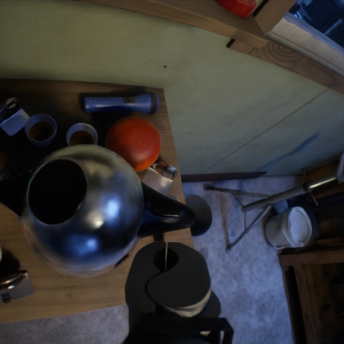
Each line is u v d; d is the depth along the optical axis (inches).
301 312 63.66
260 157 53.89
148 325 4.37
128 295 5.50
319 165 77.05
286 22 17.68
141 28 15.81
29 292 13.08
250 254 63.61
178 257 7.62
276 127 37.94
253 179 73.85
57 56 16.63
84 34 15.26
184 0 9.08
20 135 16.33
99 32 15.40
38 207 7.37
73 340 39.46
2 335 34.53
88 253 7.62
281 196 48.13
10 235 13.84
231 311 55.16
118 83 21.68
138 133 16.06
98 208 7.50
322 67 21.89
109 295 15.16
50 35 14.54
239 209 67.35
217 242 60.67
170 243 9.41
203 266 7.01
